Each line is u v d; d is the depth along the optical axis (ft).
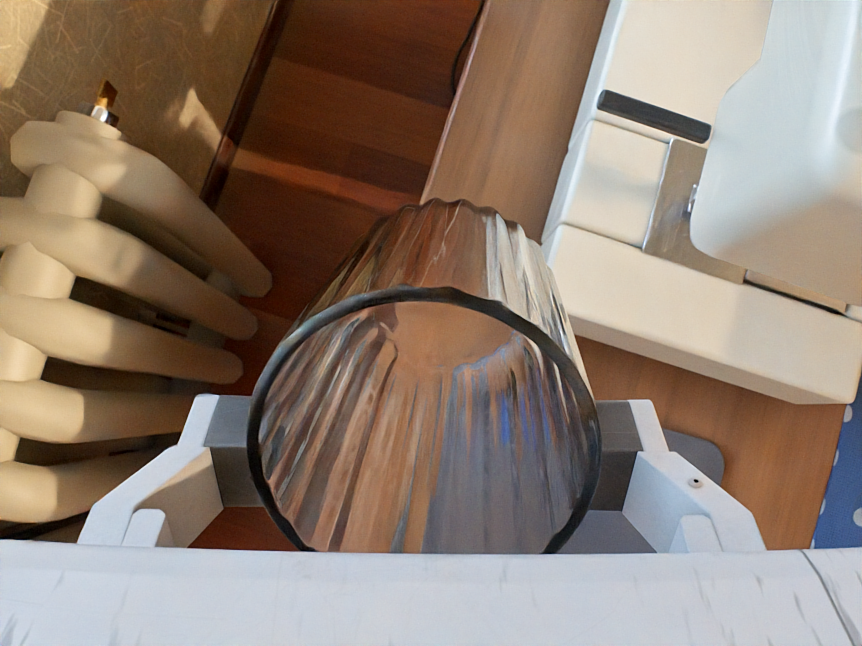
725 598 0.357
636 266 1.282
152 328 2.135
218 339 3.305
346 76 4.065
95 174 1.691
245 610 0.350
